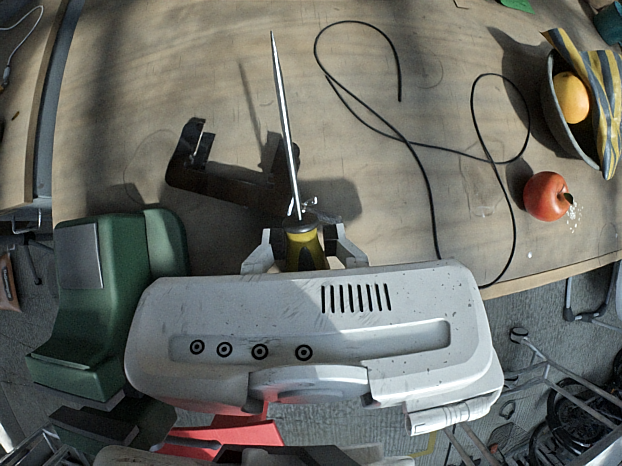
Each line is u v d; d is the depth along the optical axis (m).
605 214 0.270
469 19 0.256
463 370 0.099
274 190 0.222
